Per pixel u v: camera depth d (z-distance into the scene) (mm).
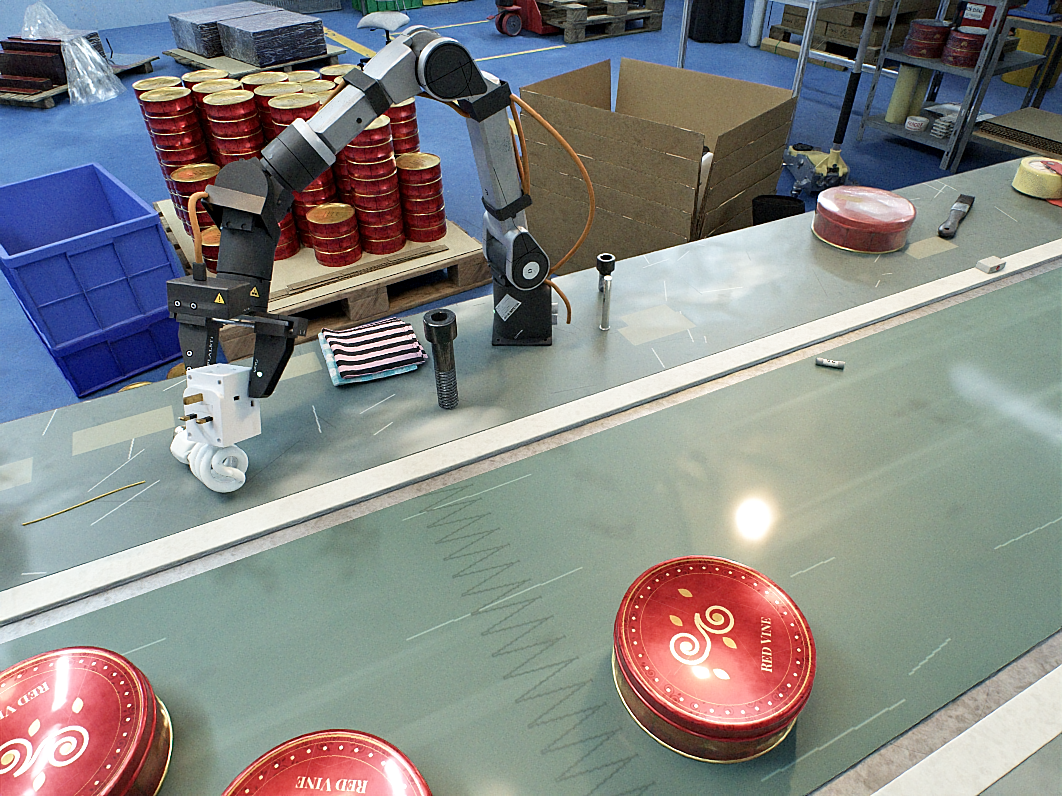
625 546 744
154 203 2954
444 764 570
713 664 575
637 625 605
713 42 5779
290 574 720
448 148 3845
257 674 633
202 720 600
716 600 624
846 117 3013
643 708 575
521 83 4849
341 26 6416
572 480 821
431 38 749
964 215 1349
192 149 2496
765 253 1248
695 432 885
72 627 672
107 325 2110
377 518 778
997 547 737
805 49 3426
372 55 5527
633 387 950
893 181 3437
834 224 1249
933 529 758
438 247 2586
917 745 581
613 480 821
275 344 760
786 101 2254
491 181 876
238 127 2376
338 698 615
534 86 2446
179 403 931
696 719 538
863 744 579
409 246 2608
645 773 563
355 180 2395
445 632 666
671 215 2200
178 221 2804
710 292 1144
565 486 814
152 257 2108
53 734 533
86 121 4314
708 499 796
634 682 570
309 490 805
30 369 2274
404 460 843
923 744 581
